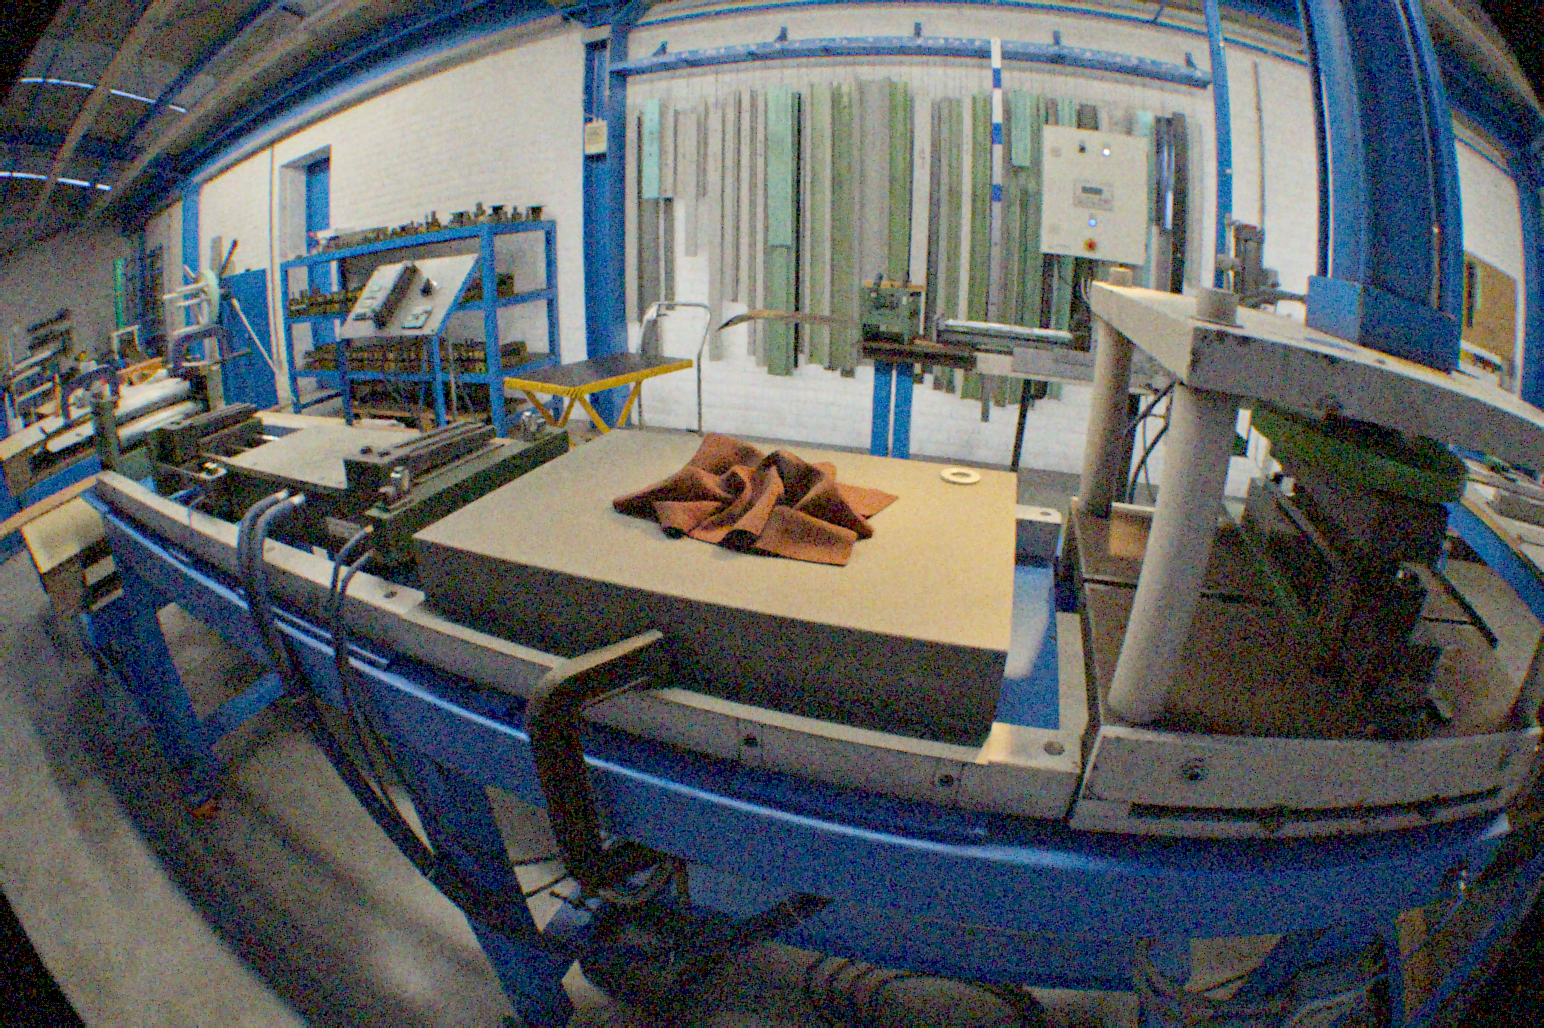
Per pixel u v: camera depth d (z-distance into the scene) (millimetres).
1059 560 809
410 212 4545
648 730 524
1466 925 396
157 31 2486
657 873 992
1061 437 3617
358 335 1191
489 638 562
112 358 5409
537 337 4518
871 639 467
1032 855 415
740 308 3991
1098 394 690
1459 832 285
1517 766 249
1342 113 346
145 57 2748
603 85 3646
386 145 4424
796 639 487
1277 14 2137
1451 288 807
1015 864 412
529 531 612
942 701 465
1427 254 329
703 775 505
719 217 3719
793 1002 984
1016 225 3301
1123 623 514
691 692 506
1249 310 589
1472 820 286
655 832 515
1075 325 2659
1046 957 811
